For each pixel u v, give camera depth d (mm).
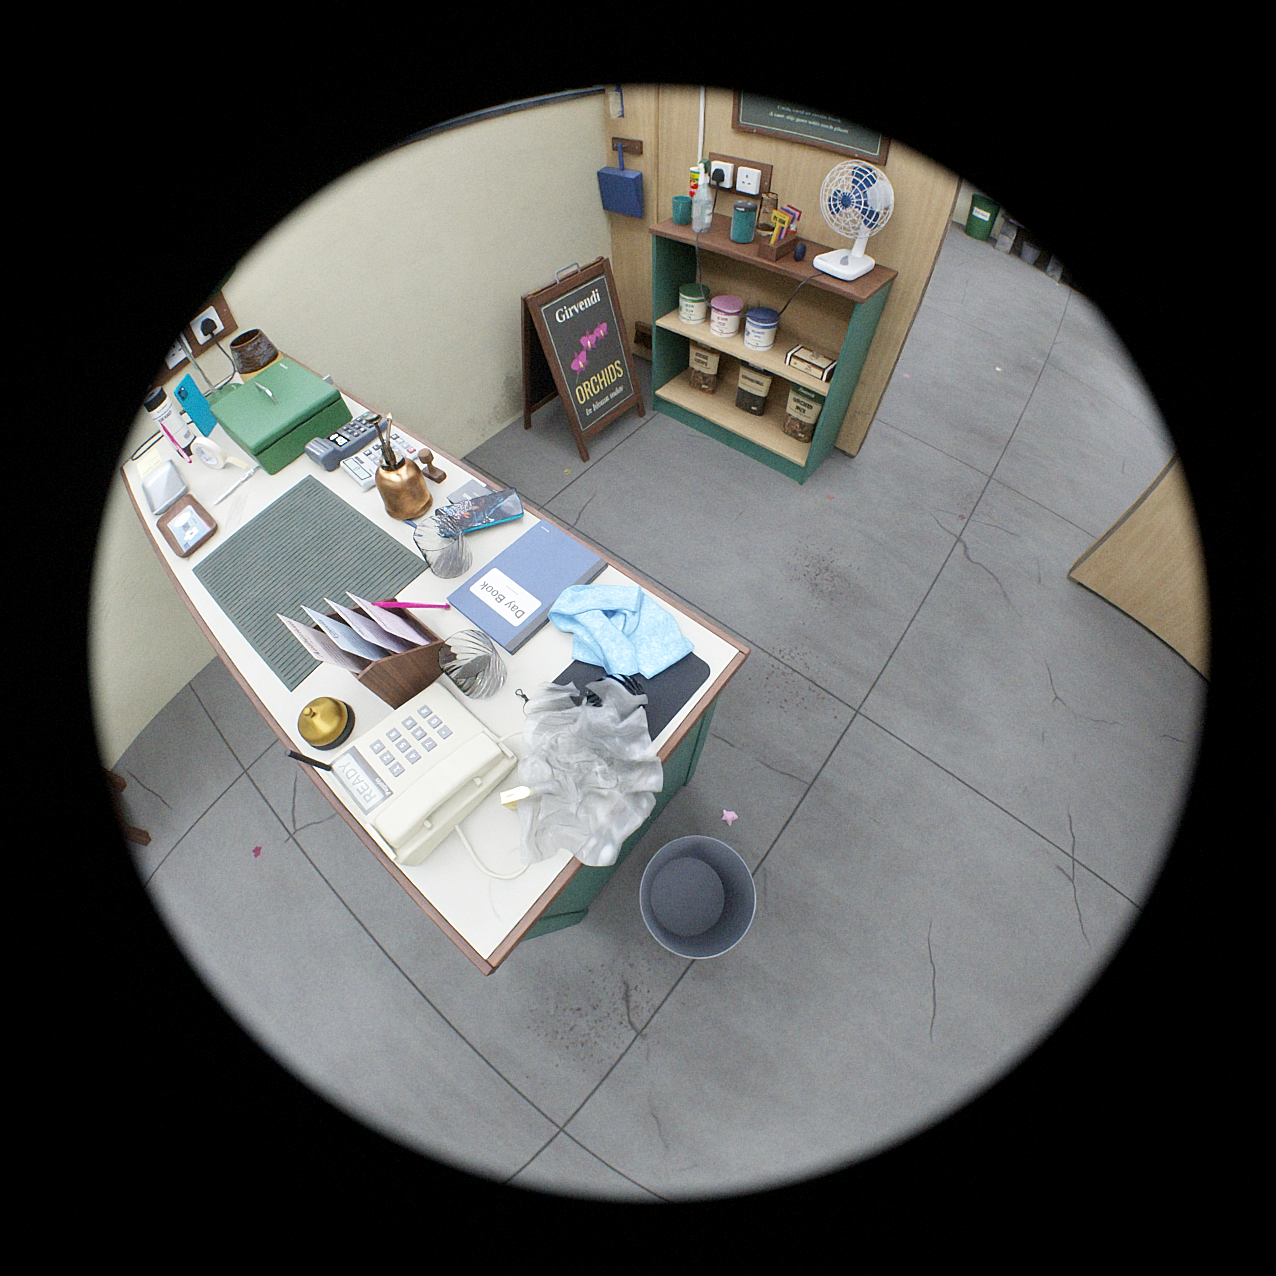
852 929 1357
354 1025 1223
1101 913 1324
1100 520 2135
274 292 1270
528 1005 1270
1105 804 1498
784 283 1850
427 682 753
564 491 2193
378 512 944
